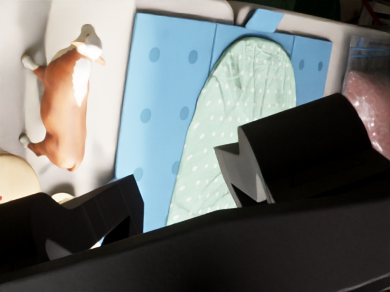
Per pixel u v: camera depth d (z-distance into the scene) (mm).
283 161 93
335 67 1013
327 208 53
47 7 497
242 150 106
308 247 54
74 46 461
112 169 626
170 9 631
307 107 98
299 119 96
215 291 54
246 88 777
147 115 638
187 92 685
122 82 603
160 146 671
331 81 1014
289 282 54
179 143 698
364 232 54
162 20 616
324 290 55
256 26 760
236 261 54
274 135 94
